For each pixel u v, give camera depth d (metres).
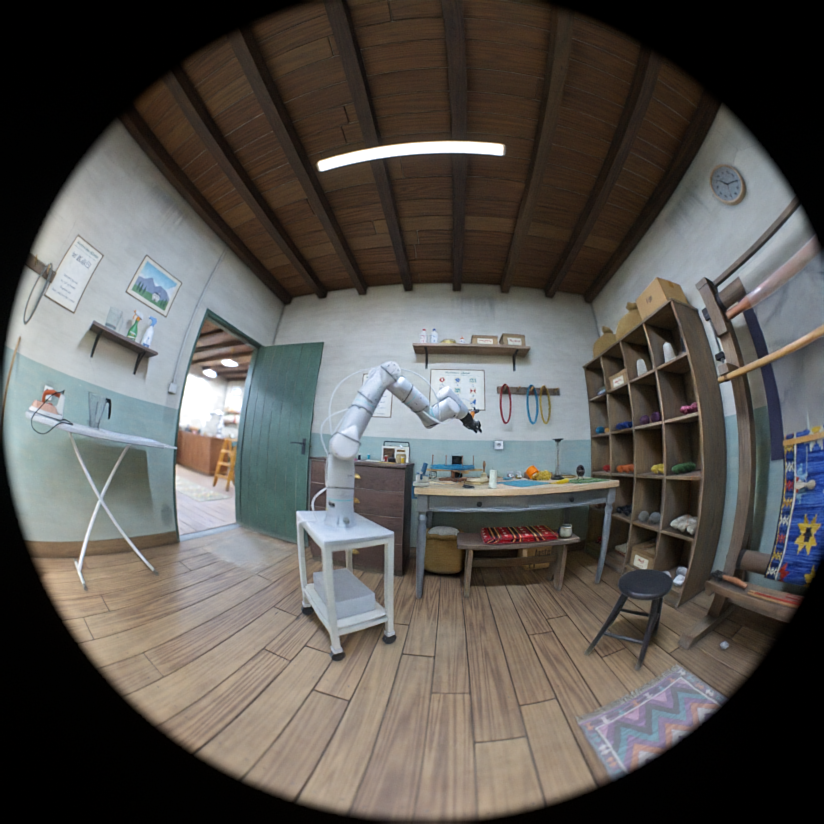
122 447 0.725
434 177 1.246
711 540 0.563
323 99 0.521
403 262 2.093
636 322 1.354
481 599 1.228
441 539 1.687
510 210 1.479
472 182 1.265
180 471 3.402
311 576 1.353
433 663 0.652
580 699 0.271
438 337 2.396
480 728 0.257
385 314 2.508
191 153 0.466
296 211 1.443
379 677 0.537
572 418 2.110
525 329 2.343
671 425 1.042
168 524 1.020
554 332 2.312
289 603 0.955
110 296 0.501
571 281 2.200
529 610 1.027
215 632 0.468
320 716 0.258
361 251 2.041
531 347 2.296
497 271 2.263
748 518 0.297
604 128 0.512
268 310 2.392
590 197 1.120
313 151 0.918
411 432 2.214
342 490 0.966
